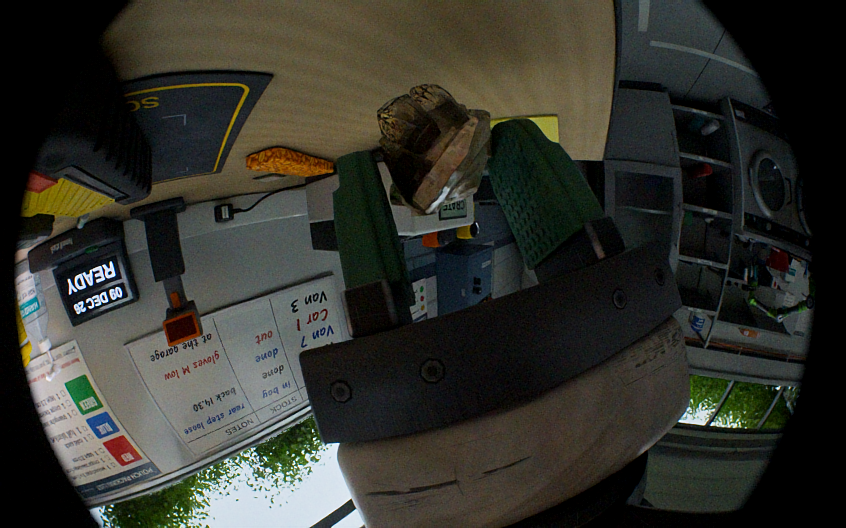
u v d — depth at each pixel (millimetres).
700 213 807
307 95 99
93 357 157
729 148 424
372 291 51
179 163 121
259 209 427
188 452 318
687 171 887
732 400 1650
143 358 263
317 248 595
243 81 64
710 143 657
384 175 242
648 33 307
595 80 72
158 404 277
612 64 53
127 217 197
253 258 467
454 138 56
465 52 72
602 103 94
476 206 1313
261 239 476
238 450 451
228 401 423
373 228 56
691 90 469
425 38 63
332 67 77
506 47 65
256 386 485
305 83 86
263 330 497
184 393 335
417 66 85
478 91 111
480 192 511
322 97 105
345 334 704
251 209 413
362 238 55
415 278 986
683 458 999
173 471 265
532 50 63
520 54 68
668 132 714
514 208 85
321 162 249
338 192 60
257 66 59
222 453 392
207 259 383
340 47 63
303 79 82
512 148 69
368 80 95
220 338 413
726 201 624
